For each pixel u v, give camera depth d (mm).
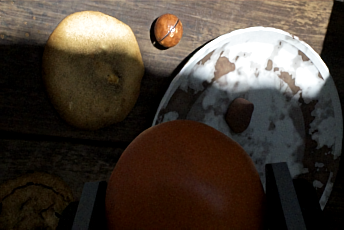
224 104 505
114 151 483
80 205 163
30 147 457
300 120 538
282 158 540
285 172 164
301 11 516
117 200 156
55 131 461
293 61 513
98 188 170
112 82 454
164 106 469
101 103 454
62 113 450
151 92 482
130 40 455
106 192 166
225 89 502
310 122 540
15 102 444
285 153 540
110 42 446
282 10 509
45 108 454
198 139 155
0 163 451
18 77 441
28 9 432
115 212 156
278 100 524
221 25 491
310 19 521
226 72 498
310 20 521
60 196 466
